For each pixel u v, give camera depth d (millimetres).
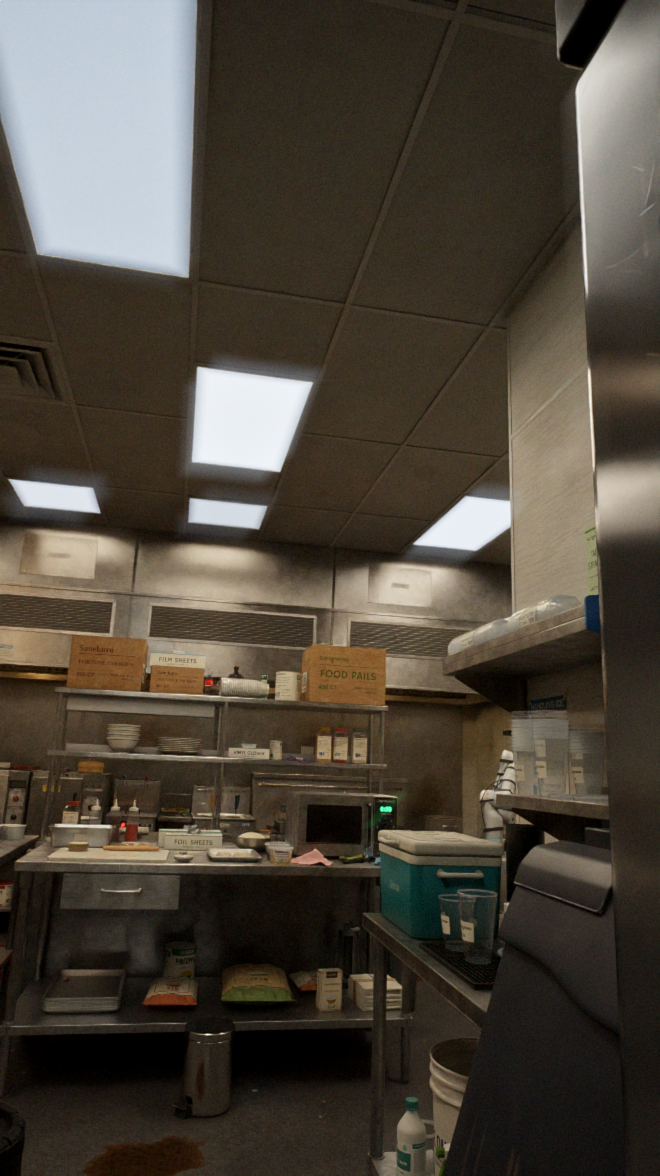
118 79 2038
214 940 3935
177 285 2920
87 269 2847
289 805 3918
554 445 2507
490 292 2883
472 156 2251
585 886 896
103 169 2353
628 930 248
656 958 232
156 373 3592
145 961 3849
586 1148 730
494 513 5304
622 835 255
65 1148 2604
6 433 4337
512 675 2495
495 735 7029
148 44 1935
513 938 991
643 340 268
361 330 3169
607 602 277
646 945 238
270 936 3992
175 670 4257
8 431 4309
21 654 5629
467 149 2226
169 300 3018
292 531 5928
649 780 243
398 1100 3094
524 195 2394
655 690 244
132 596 5886
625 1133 241
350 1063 3460
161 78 2030
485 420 3930
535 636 1912
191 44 1930
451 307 2986
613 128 302
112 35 1915
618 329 285
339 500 5193
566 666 2242
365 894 4136
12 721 6669
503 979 997
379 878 3942
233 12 1851
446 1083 1764
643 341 268
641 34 287
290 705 4293
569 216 2465
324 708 4390
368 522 5636
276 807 6861
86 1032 3069
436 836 2234
